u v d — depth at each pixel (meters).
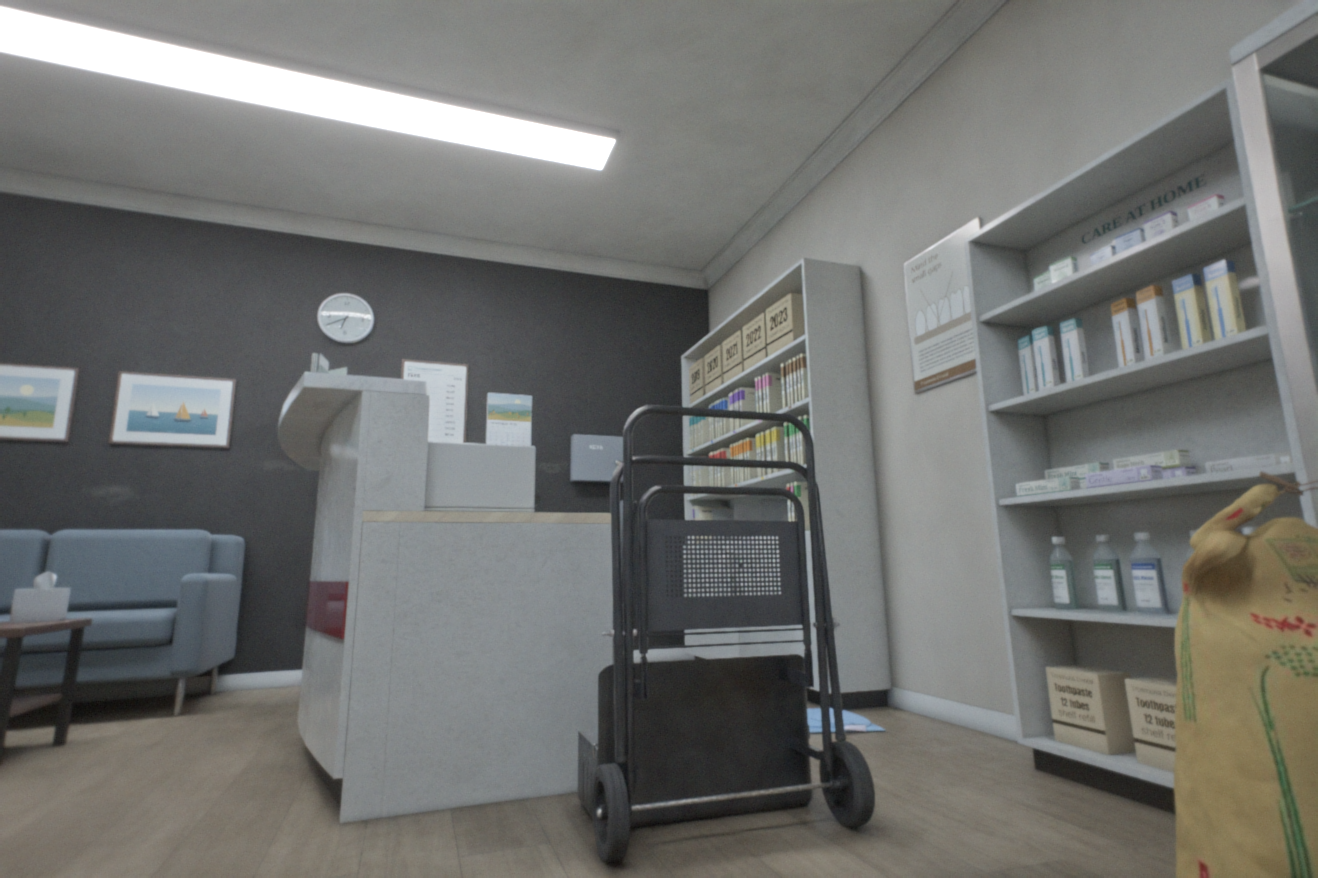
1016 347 2.310
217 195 3.960
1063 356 2.241
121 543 3.377
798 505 1.706
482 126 3.296
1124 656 2.012
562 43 2.850
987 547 2.514
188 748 2.453
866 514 3.084
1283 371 1.479
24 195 3.790
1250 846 0.947
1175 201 1.944
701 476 4.348
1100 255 2.009
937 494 2.762
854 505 3.072
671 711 1.647
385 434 1.857
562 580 1.942
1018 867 1.378
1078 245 2.213
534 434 4.460
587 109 3.248
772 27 2.784
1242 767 0.970
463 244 4.496
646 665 1.517
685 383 4.623
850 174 3.446
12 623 2.463
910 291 2.956
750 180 3.851
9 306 3.677
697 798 1.503
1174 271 1.921
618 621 1.512
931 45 2.872
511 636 1.870
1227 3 1.877
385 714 1.738
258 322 4.045
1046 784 1.896
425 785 1.739
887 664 2.980
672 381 4.856
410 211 4.135
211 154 3.582
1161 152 1.857
